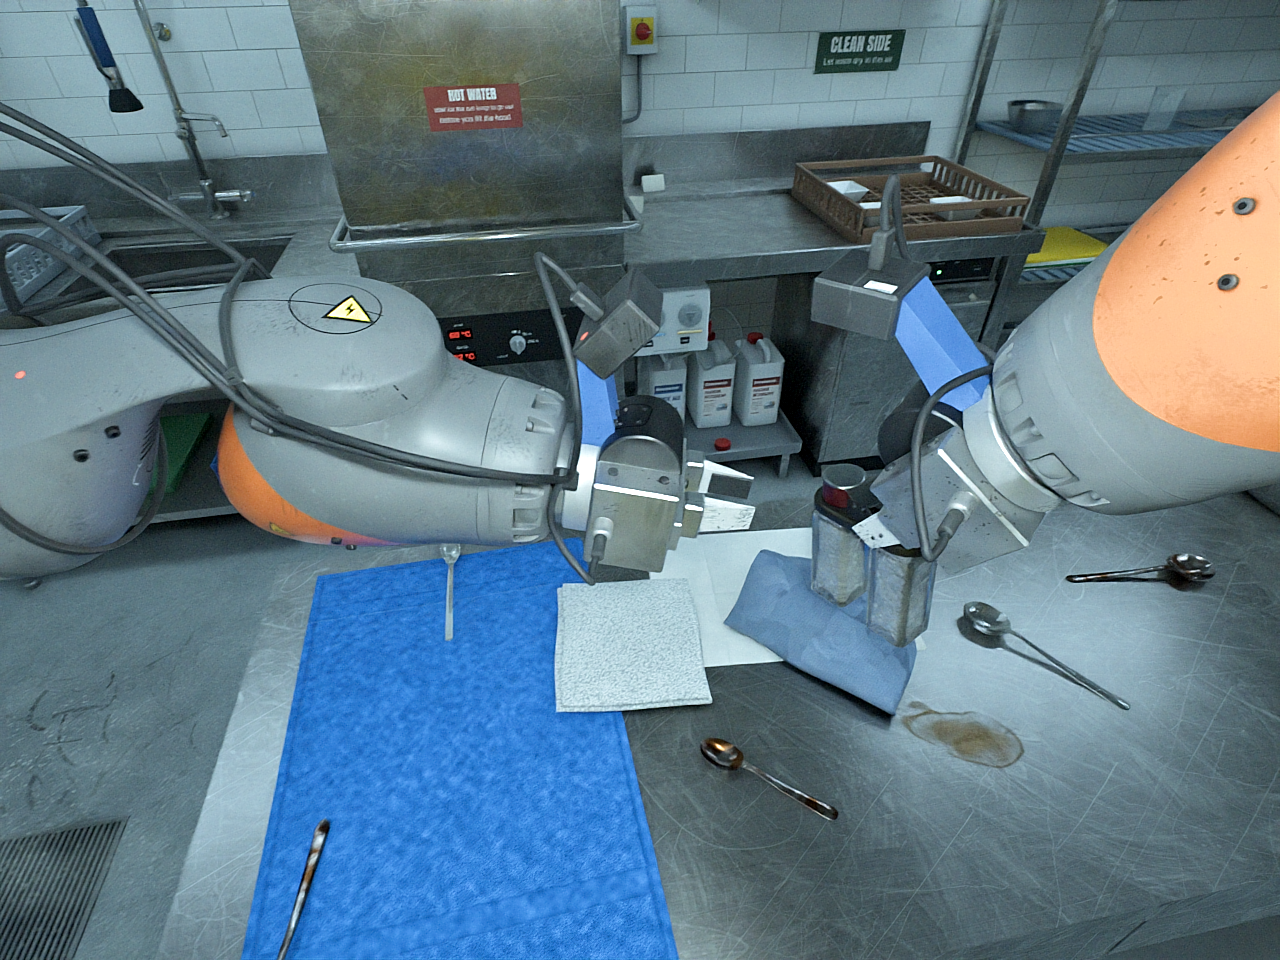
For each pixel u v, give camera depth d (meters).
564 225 1.653
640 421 0.379
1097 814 0.617
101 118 1.964
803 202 2.177
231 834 0.611
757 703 0.711
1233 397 0.214
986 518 0.314
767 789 0.638
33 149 1.980
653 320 0.330
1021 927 0.547
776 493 2.393
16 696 1.775
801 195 2.185
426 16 1.357
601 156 1.573
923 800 0.629
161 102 1.966
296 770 0.654
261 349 0.321
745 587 0.780
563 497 0.391
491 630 0.785
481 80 1.440
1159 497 0.261
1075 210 2.696
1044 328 0.273
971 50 2.267
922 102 2.341
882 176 2.272
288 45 1.938
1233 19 2.356
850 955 0.533
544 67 1.446
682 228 2.015
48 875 1.429
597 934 0.543
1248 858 0.586
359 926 0.549
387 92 1.423
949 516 0.305
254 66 1.953
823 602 0.752
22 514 0.328
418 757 0.663
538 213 1.626
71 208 1.916
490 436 0.367
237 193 2.052
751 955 0.534
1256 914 0.698
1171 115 2.438
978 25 2.225
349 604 0.819
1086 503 0.282
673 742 0.677
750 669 0.744
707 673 0.740
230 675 1.819
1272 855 0.588
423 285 1.689
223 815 0.625
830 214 2.009
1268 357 0.201
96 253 0.281
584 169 1.584
